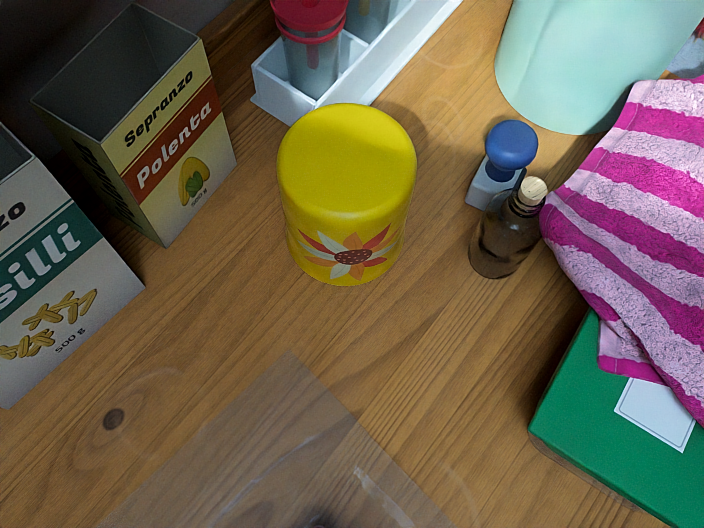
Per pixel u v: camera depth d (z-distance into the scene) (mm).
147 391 404
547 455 394
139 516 375
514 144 399
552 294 436
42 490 380
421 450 394
